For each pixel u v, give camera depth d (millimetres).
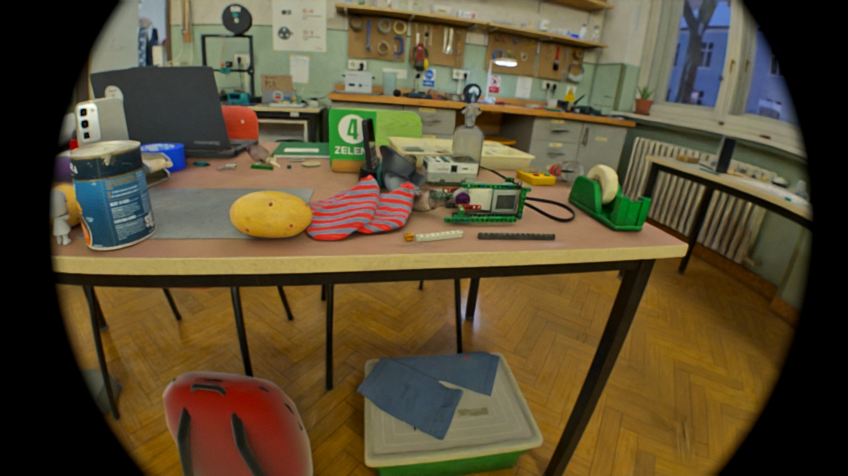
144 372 975
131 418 805
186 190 552
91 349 997
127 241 352
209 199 520
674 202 2340
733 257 1911
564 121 2531
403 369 953
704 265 2139
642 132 2775
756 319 1536
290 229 394
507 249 442
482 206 559
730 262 2008
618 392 1099
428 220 517
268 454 596
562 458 741
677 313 1577
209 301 1377
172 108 702
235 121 1029
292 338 1234
